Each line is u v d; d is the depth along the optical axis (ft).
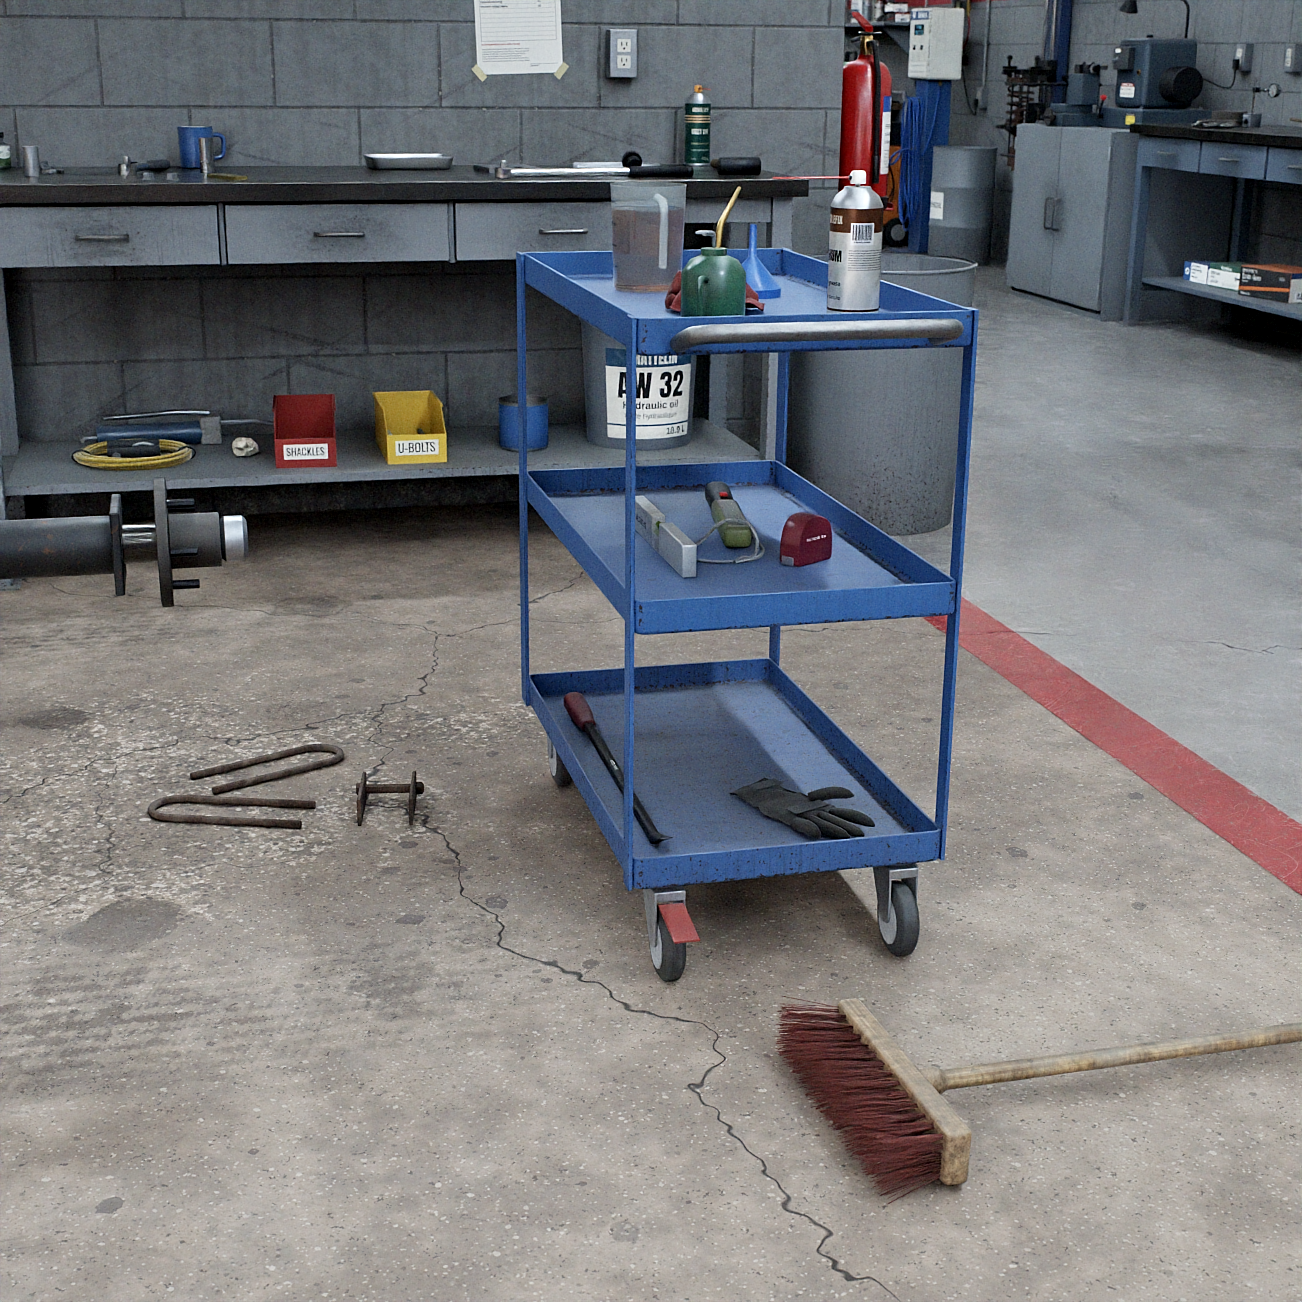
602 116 15.634
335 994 7.848
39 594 13.546
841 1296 5.970
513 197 13.587
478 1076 7.231
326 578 14.029
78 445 15.042
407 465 14.433
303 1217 6.347
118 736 10.766
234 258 13.321
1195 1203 6.473
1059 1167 6.675
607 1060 7.355
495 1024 7.619
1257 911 8.696
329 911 8.604
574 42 15.400
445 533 15.373
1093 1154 6.756
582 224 13.845
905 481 15.283
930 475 15.373
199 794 9.940
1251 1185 6.580
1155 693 11.660
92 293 15.080
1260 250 27.502
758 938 8.382
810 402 15.357
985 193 34.893
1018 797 10.008
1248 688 11.770
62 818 9.613
